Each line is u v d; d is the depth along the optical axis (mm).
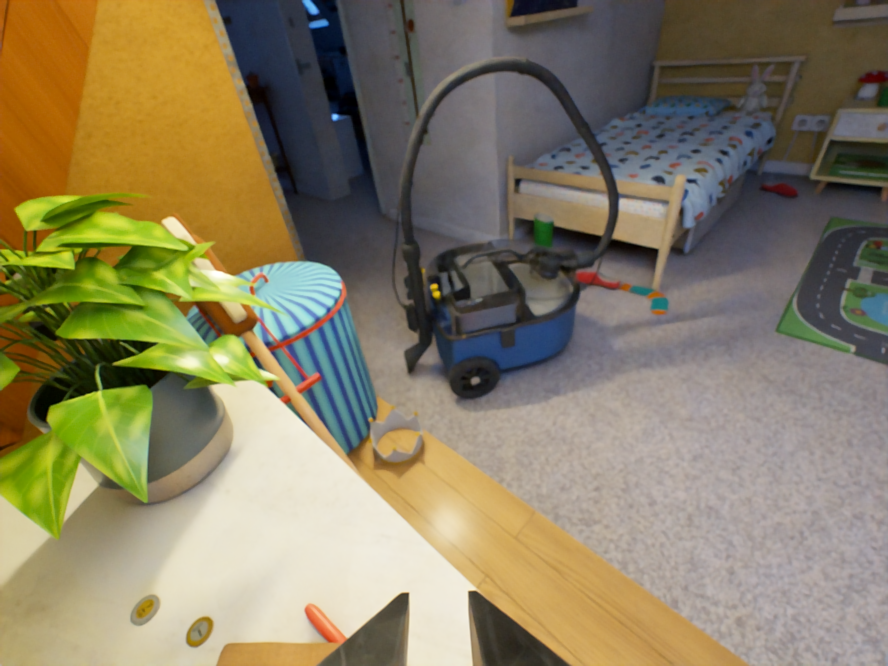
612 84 2439
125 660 357
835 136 2084
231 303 770
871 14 1971
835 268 1691
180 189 1069
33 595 411
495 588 900
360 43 2130
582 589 879
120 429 332
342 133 3402
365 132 2466
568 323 1318
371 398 1281
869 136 2004
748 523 947
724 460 1078
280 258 1336
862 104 2034
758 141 2014
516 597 882
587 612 845
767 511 963
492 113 1798
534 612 856
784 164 2543
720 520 959
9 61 790
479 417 1289
